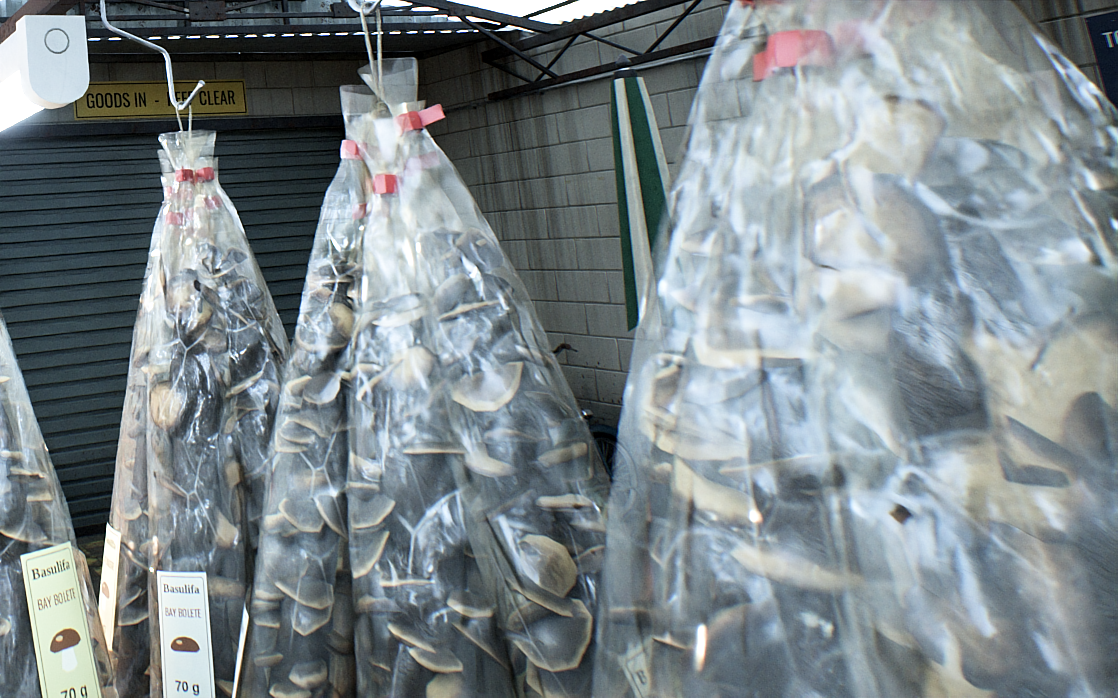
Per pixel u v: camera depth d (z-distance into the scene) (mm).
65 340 6112
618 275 5715
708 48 5154
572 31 5809
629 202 4237
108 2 5658
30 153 6272
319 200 6883
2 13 5546
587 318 5934
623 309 5688
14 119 926
